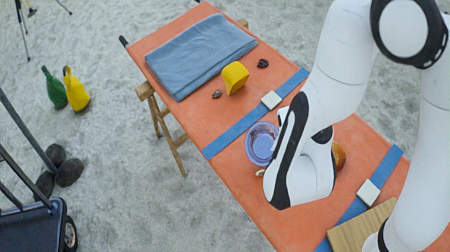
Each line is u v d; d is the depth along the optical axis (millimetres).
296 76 1197
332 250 775
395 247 570
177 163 1547
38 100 2211
